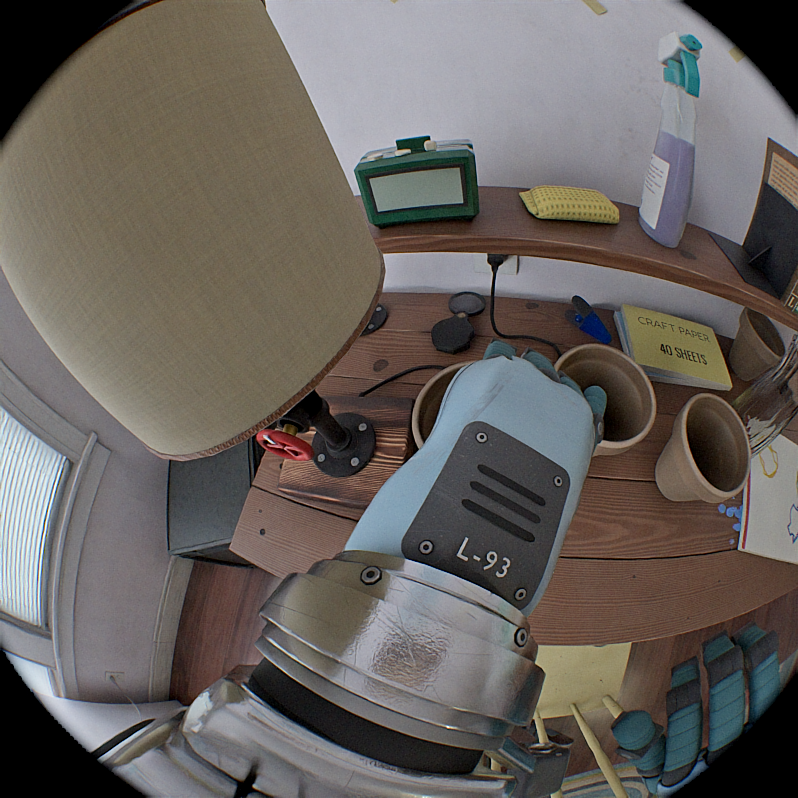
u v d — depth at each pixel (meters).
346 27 0.152
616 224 0.231
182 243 0.060
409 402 0.346
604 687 0.288
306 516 0.326
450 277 0.487
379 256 0.160
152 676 0.545
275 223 0.079
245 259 0.077
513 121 0.242
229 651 0.765
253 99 0.052
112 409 0.085
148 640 0.635
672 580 0.193
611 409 0.286
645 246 0.205
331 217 0.101
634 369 0.244
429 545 0.056
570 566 0.242
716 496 0.155
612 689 0.278
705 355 0.300
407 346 0.440
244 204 0.068
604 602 0.210
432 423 0.288
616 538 0.243
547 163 0.276
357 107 0.262
